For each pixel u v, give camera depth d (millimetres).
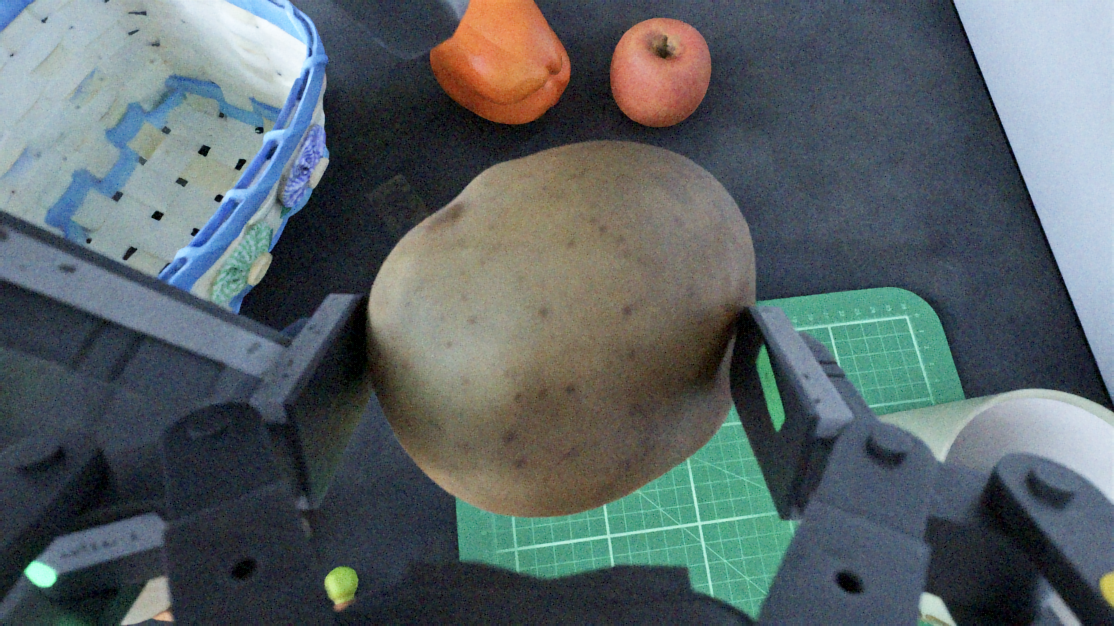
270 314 349
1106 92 336
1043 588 76
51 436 77
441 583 63
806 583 56
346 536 314
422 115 393
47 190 319
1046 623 79
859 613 53
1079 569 64
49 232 66
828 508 64
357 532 315
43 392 330
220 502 69
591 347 94
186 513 67
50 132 309
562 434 99
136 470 79
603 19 423
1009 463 79
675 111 363
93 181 338
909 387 347
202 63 347
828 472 76
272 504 62
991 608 79
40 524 67
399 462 327
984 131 407
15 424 325
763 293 365
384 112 393
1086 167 352
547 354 93
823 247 376
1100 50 336
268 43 312
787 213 382
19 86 290
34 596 78
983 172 397
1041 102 376
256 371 81
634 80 355
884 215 385
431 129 390
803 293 366
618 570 65
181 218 360
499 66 329
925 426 239
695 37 353
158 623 299
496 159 386
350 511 318
